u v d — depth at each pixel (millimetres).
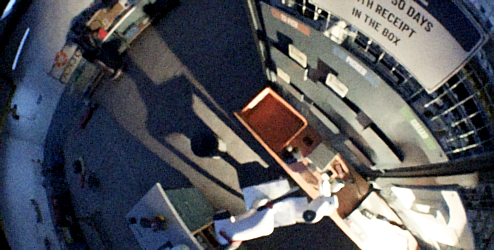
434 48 197
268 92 1332
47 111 2554
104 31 2816
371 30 336
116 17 3014
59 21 1635
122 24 3456
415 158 454
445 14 120
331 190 1093
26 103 1558
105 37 2888
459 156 1126
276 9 580
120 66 3226
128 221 1296
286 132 1287
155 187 1351
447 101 1230
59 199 2501
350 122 777
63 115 3268
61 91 2841
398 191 704
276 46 841
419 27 203
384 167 735
